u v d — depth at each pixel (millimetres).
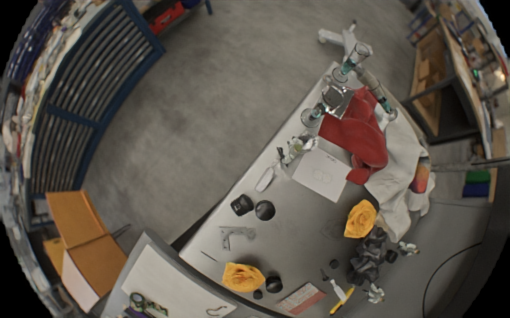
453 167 232
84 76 709
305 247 325
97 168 1197
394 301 203
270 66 1346
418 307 111
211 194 1207
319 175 342
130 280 275
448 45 576
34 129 348
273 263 319
